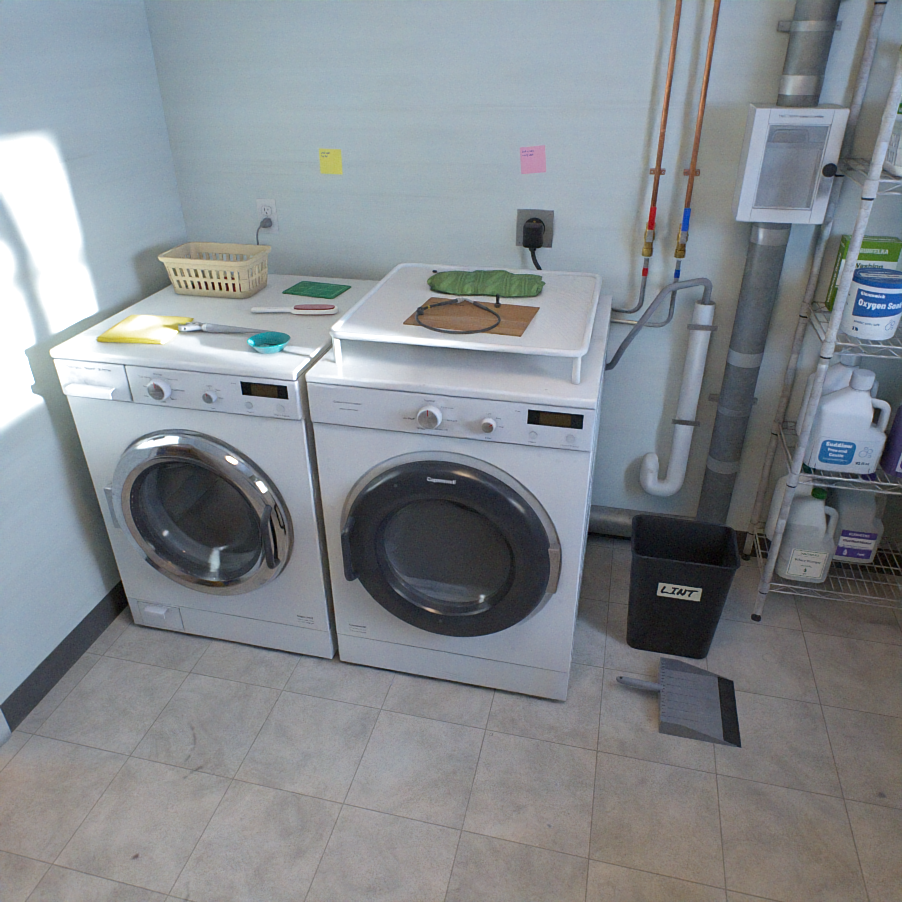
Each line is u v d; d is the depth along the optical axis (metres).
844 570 2.370
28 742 2.022
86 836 1.784
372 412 1.757
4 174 1.830
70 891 1.670
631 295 2.339
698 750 1.975
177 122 2.417
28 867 1.719
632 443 2.592
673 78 2.021
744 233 2.171
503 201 2.291
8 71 1.808
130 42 2.220
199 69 2.316
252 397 1.820
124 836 1.783
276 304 2.190
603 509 2.667
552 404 1.632
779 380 2.359
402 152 2.292
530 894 1.652
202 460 1.909
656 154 2.124
